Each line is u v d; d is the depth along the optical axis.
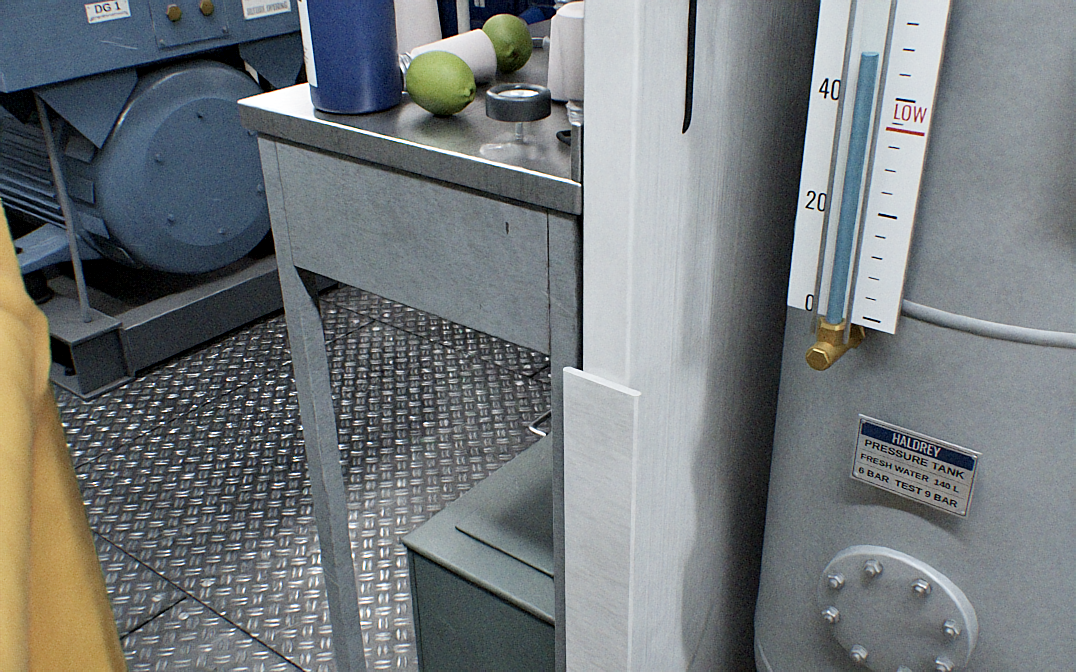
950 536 0.880
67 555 0.383
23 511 0.262
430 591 1.337
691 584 1.164
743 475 1.198
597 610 1.048
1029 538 0.856
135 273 2.787
